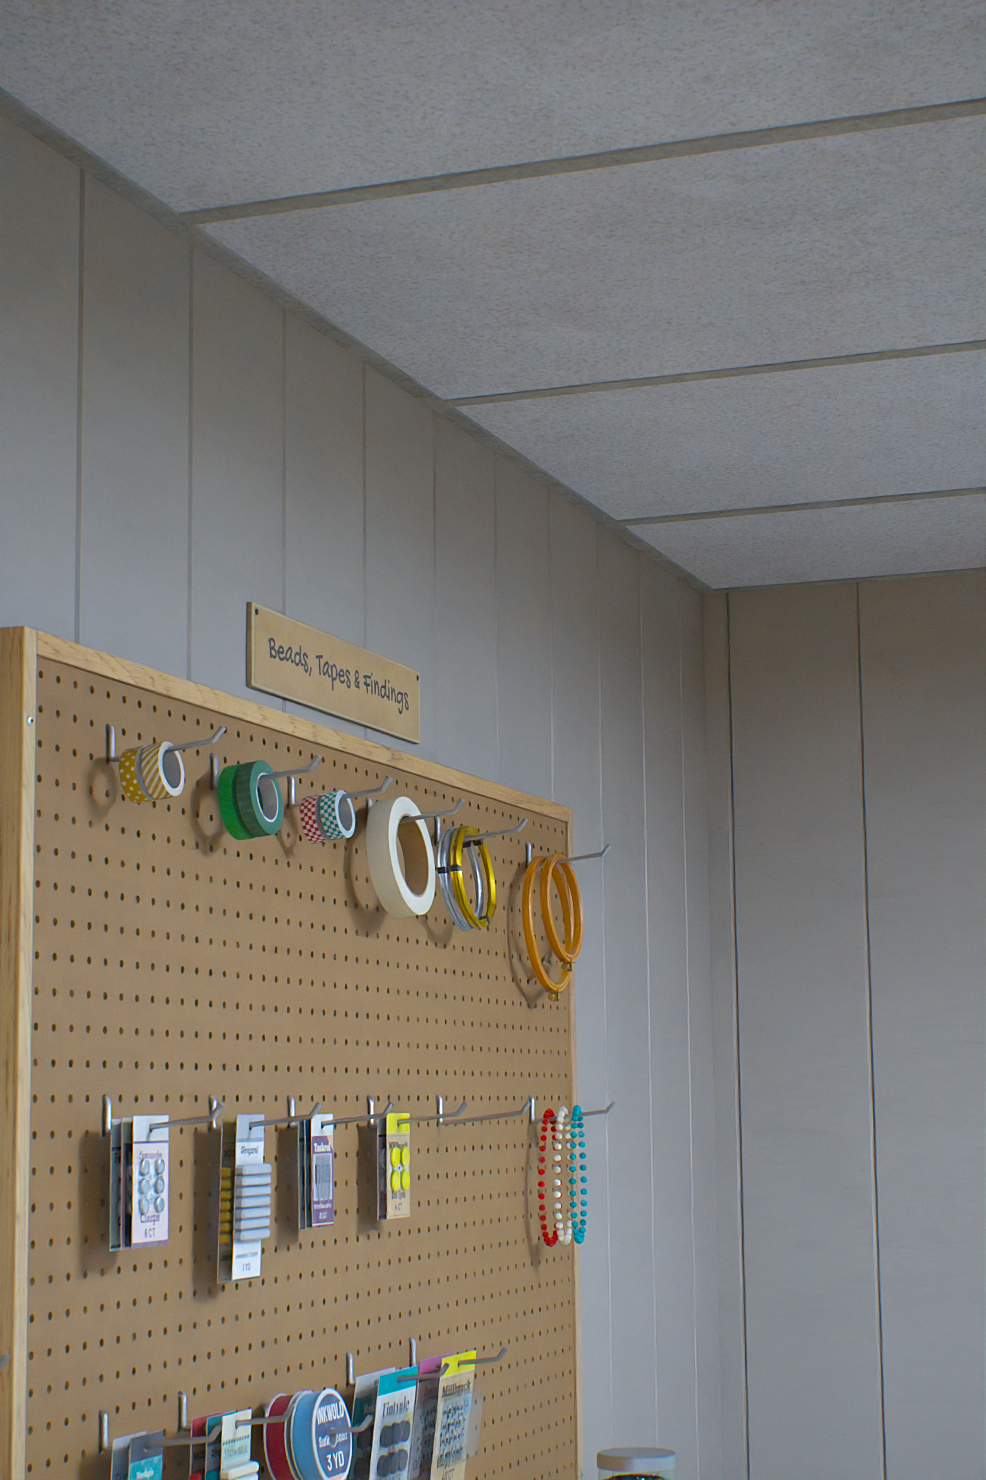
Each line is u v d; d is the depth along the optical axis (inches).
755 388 104.96
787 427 111.07
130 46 70.64
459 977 103.56
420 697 104.01
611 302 93.51
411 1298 96.78
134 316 82.22
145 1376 76.73
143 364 82.62
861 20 69.48
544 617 119.57
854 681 143.05
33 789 72.22
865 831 141.82
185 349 85.56
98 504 79.21
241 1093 84.03
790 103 75.18
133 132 76.84
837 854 142.12
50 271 77.21
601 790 126.48
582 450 114.62
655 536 132.11
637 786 132.25
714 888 144.28
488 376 102.77
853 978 140.92
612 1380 122.54
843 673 143.32
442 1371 89.46
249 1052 84.77
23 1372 69.89
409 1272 96.74
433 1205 99.44
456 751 107.55
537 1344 109.83
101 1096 75.20
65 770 74.31
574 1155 108.71
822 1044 141.04
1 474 73.81
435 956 101.19
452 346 98.69
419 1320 97.40
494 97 74.49
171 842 80.36
